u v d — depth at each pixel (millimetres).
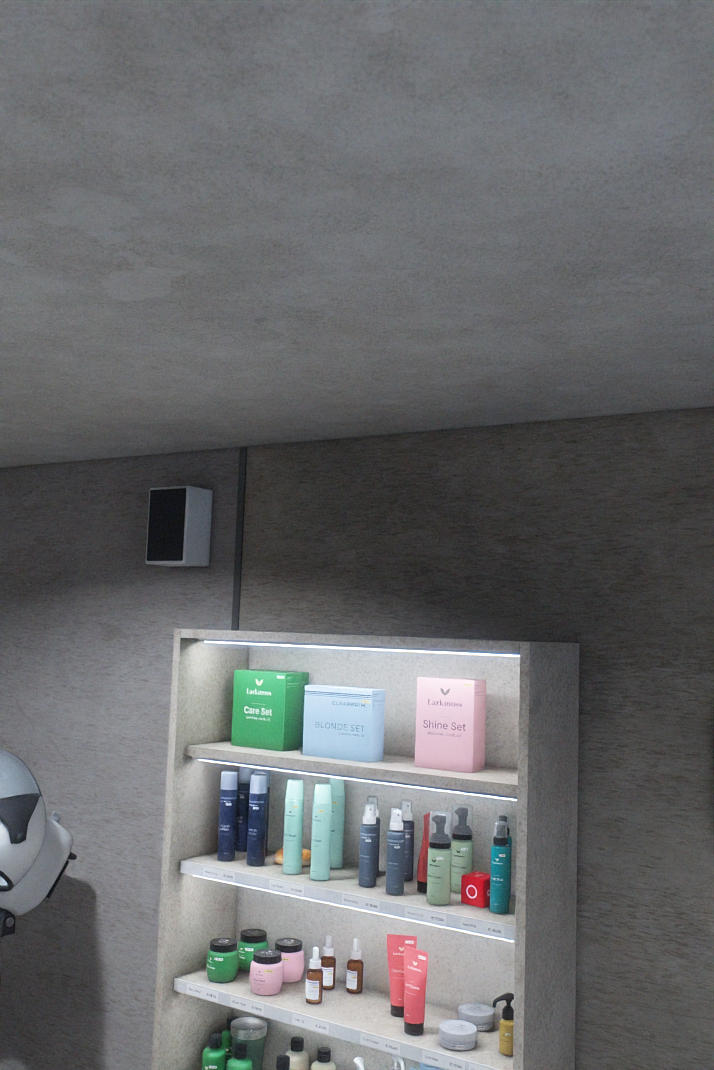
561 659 2172
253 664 2733
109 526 3119
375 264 1408
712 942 2069
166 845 2469
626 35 855
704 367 1876
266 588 2772
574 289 1481
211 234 1321
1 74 950
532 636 2347
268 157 1099
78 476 3216
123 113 1015
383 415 2388
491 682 2359
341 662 2584
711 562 2151
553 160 1083
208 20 854
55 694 3166
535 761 2033
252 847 2461
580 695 2271
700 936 2083
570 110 980
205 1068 2444
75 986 2990
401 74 927
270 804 2654
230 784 2517
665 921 2123
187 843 2518
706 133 1015
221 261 1417
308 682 2609
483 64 906
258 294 1552
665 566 2201
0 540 3384
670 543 2201
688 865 2110
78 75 947
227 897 2643
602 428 2311
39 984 3069
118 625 3054
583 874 2225
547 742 2091
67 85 966
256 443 2808
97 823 3013
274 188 1176
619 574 2254
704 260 1352
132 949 2889
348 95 966
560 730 2156
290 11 838
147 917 2872
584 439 2331
